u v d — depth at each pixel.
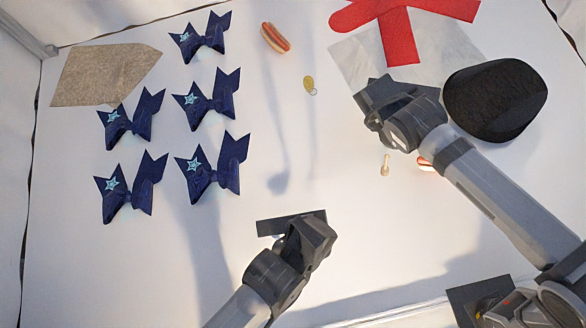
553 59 0.993
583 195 0.847
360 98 0.596
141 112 1.092
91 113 1.127
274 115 1.039
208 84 1.111
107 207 0.949
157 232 0.949
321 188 0.938
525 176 0.882
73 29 1.199
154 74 1.154
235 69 1.120
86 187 1.028
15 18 1.122
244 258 0.894
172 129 1.065
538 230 0.413
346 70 1.065
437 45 1.058
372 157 0.952
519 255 0.816
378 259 0.853
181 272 0.901
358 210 0.903
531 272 0.800
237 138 1.026
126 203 0.986
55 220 1.001
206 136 1.041
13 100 1.082
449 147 0.484
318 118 1.017
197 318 0.854
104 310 0.889
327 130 0.999
